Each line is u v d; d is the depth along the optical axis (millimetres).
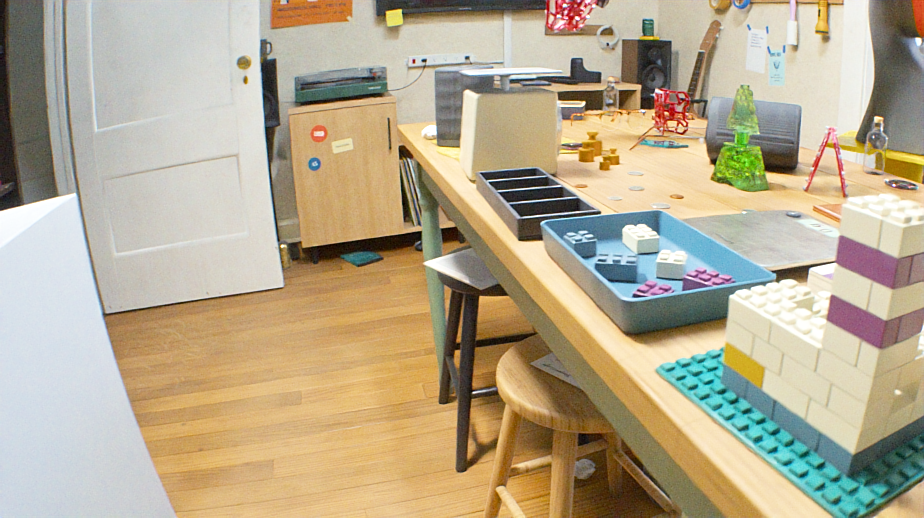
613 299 441
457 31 2962
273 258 2317
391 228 2698
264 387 1683
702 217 653
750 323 337
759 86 2682
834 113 2284
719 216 658
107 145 1853
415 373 1812
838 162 816
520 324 2138
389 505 1271
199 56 1917
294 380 1733
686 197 804
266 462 1362
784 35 2455
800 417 311
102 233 1955
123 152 1896
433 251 1538
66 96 1722
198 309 2172
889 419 285
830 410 291
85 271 411
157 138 1945
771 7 2488
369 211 2628
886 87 1290
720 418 337
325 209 2539
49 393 316
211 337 1957
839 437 286
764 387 334
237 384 1685
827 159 1120
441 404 1663
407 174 2684
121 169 1914
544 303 531
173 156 2000
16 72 1943
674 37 3255
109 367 441
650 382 380
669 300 432
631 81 3173
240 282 2290
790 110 936
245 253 2260
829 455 294
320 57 2719
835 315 279
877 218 247
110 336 1904
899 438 300
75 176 1852
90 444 370
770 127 942
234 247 2233
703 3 2945
